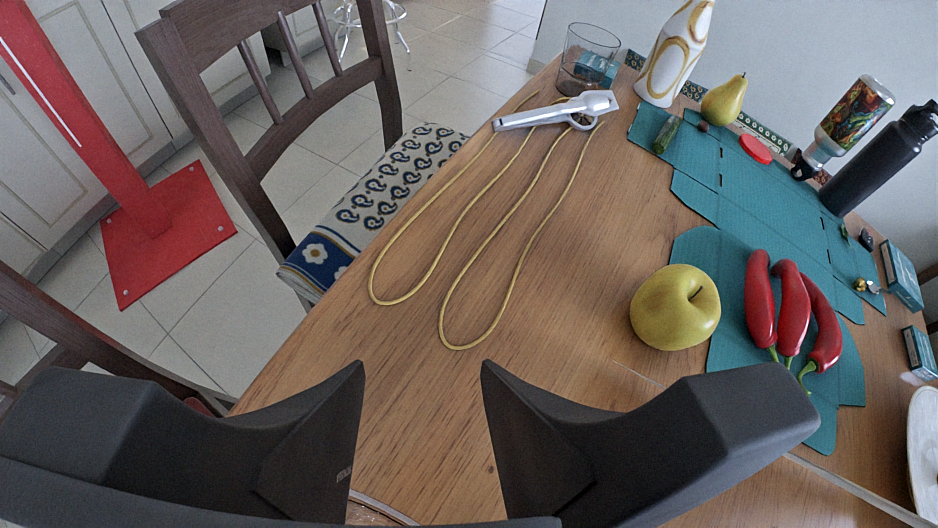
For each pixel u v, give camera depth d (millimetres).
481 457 243
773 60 1180
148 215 1015
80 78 752
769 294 296
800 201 470
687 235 379
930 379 311
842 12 857
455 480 232
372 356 272
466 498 227
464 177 381
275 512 53
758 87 1309
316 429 77
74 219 949
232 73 1323
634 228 376
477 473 237
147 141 1116
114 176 831
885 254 442
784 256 391
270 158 496
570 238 356
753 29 1142
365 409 251
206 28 317
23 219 756
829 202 470
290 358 262
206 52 334
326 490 82
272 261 1124
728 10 1149
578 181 402
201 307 1004
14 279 214
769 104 1330
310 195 1284
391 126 770
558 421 69
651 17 1370
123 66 871
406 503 220
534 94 489
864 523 216
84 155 713
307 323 278
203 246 1103
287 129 513
